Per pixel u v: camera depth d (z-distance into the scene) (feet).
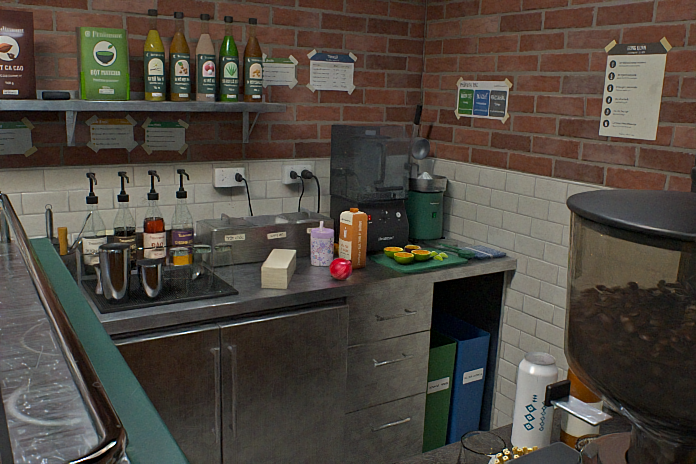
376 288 7.163
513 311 8.435
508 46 8.097
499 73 8.283
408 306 7.576
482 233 8.808
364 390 7.490
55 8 6.873
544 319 7.990
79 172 7.346
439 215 9.018
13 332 1.159
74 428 0.846
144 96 7.512
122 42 6.844
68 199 7.349
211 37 7.830
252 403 6.556
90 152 7.364
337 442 7.260
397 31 9.213
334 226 8.686
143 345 5.814
